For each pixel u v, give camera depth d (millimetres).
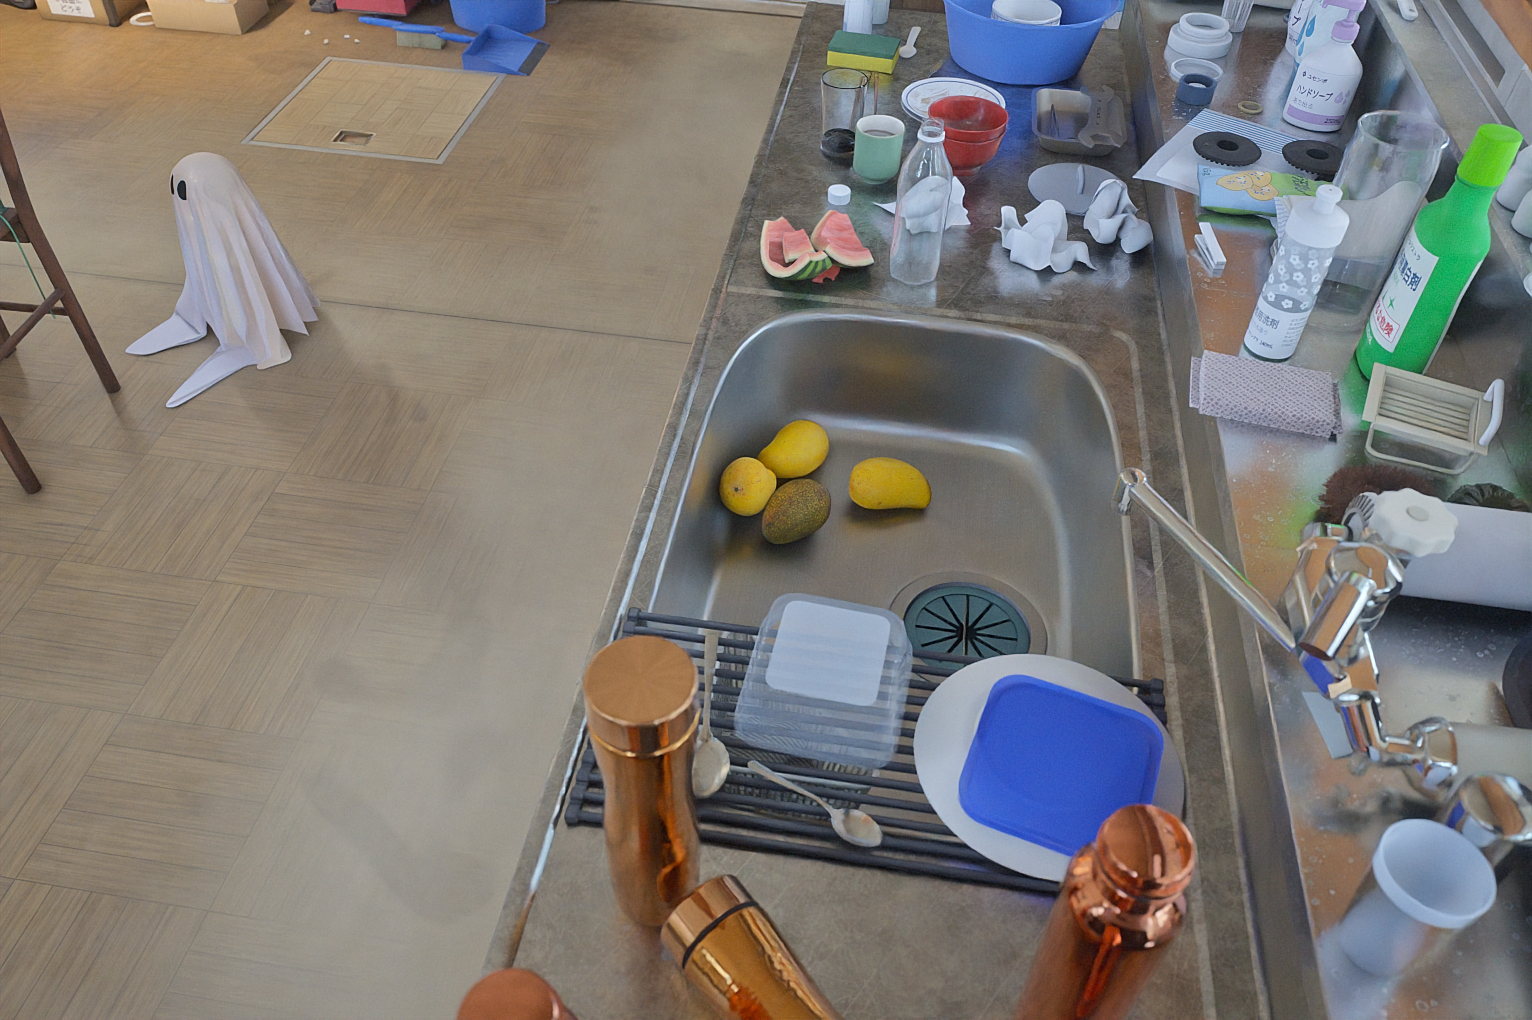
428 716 2087
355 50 4044
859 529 1523
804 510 1455
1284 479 1163
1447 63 1563
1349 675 881
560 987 898
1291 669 992
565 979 903
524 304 2997
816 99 1982
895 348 1573
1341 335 1342
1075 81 2062
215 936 1789
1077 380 1491
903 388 1611
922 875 974
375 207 3312
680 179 3474
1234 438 1206
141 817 1929
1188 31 1874
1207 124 1710
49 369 2754
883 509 1550
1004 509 1557
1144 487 1101
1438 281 1179
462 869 1880
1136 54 2014
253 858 1883
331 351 2834
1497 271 1267
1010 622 1429
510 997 616
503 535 2411
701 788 1011
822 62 2088
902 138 1737
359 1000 1726
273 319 2754
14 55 3939
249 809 1945
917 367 1587
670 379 2794
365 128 3645
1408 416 1190
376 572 2329
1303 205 1210
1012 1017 890
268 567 2330
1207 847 995
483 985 622
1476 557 988
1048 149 1869
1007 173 1819
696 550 1386
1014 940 936
